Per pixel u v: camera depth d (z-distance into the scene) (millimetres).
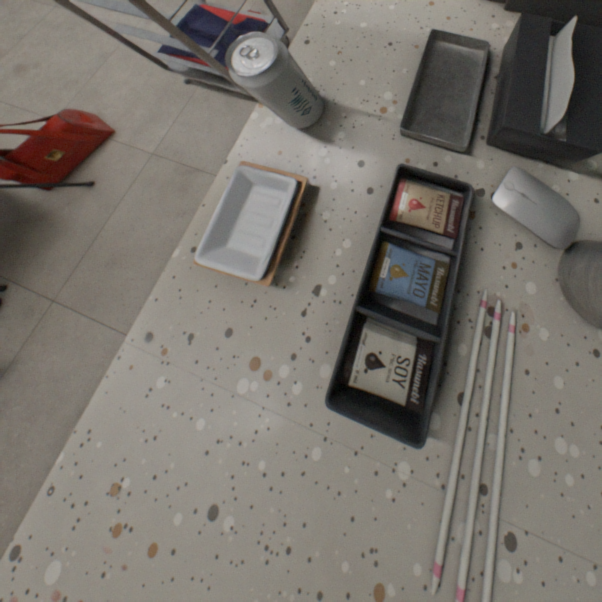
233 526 271
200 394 312
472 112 431
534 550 260
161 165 1326
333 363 320
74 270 1152
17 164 1132
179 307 346
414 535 266
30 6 1776
